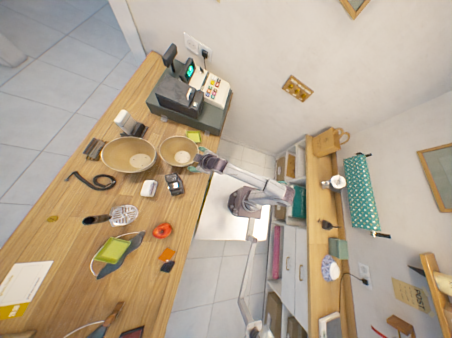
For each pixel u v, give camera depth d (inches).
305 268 43.25
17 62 43.32
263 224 40.09
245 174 14.64
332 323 37.64
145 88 30.36
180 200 27.84
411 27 25.05
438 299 25.24
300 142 66.69
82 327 18.03
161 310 22.20
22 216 36.60
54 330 17.02
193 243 54.54
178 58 34.99
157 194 26.17
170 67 30.72
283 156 79.39
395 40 27.06
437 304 25.19
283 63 33.46
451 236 29.80
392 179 41.94
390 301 35.55
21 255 17.28
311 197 49.88
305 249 45.26
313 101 43.63
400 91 37.26
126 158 24.79
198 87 31.27
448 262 29.29
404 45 27.66
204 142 33.92
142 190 22.86
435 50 27.91
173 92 25.82
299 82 37.24
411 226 35.66
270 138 68.71
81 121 47.66
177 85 26.63
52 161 41.86
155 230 23.07
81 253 19.70
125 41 62.64
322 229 48.15
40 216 18.80
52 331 16.94
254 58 33.06
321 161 59.89
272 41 29.36
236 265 60.43
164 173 27.72
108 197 22.68
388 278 37.02
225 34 29.05
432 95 37.39
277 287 56.81
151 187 23.73
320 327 36.06
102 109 51.55
